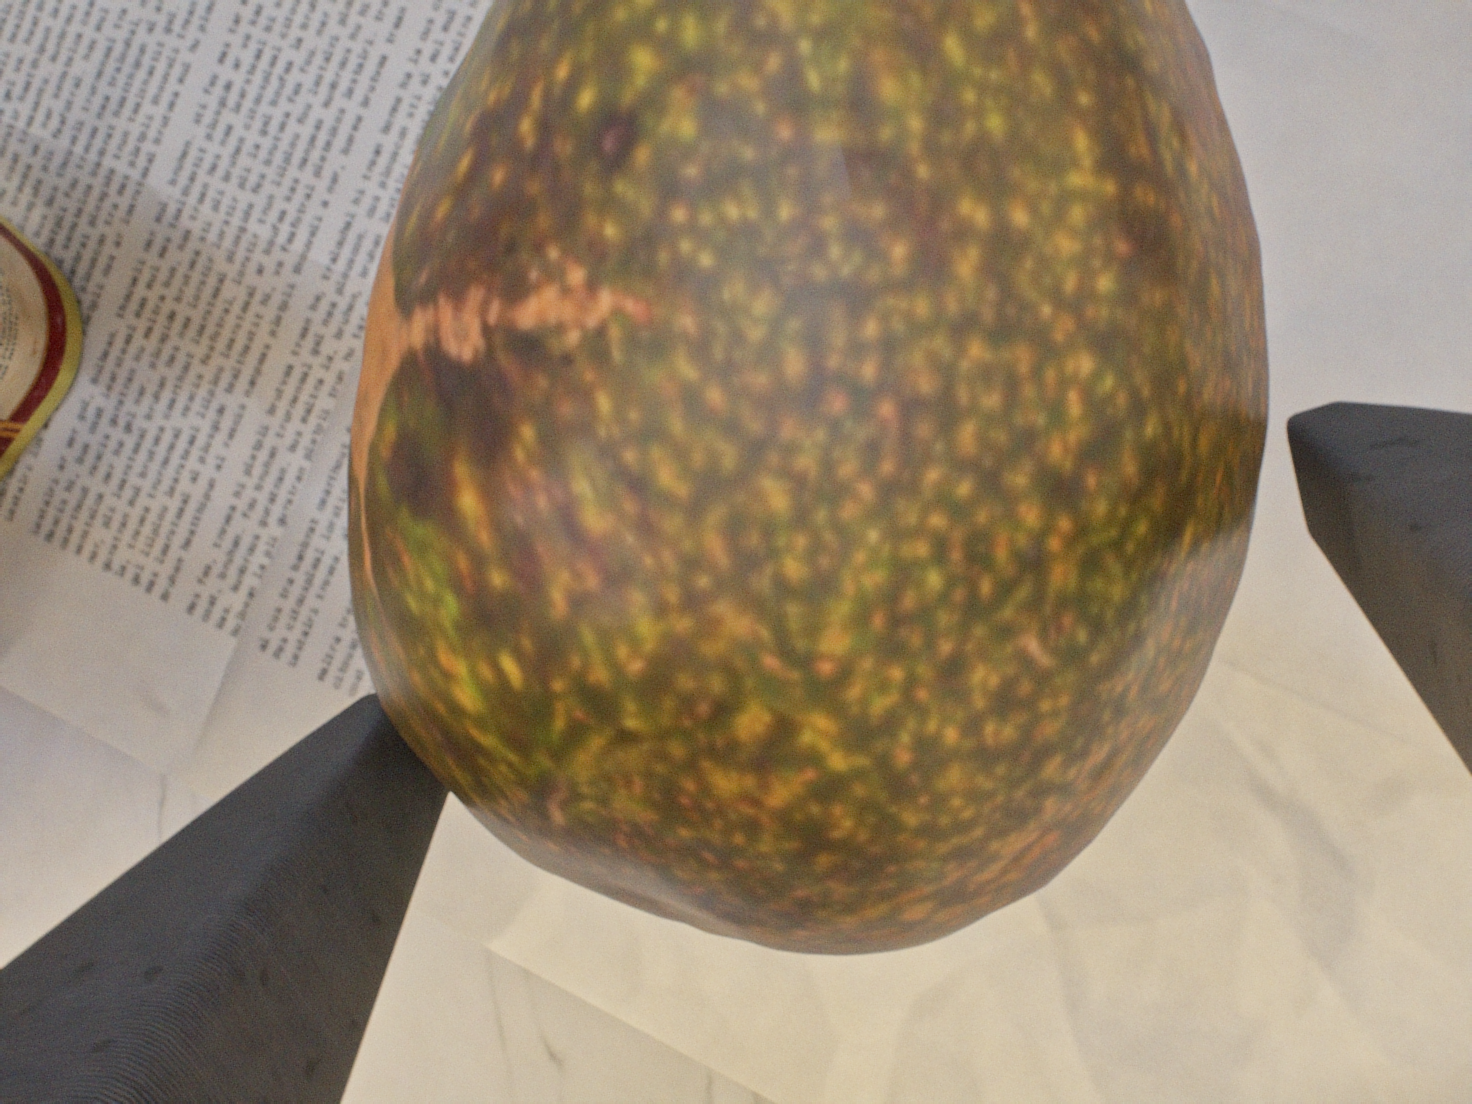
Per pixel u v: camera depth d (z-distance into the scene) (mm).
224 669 275
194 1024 83
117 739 280
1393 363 232
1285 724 235
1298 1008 235
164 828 278
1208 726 238
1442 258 231
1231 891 237
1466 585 75
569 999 261
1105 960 241
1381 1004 232
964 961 246
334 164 270
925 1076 247
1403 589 85
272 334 273
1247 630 237
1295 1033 235
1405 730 232
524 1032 263
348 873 104
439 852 266
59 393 277
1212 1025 238
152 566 278
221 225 275
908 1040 248
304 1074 92
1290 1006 235
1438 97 231
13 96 284
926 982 247
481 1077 265
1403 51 232
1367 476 91
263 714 273
